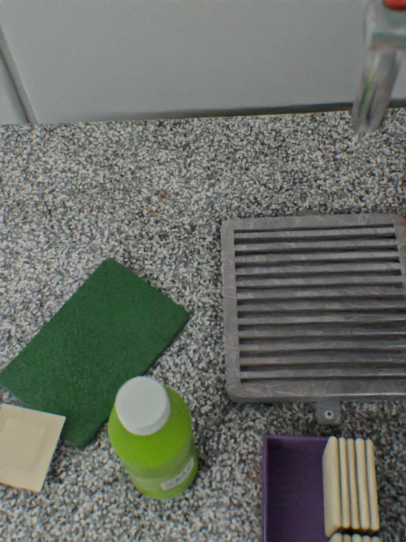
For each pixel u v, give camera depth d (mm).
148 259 726
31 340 684
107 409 653
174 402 522
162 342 678
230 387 642
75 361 674
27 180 771
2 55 884
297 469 631
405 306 668
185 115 966
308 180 758
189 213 747
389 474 630
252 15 819
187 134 789
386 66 392
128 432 506
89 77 900
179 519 621
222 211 746
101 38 845
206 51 865
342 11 819
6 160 782
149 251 730
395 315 665
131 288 703
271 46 861
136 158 778
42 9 808
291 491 624
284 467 632
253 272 688
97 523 622
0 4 802
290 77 907
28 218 751
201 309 701
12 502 632
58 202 758
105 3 801
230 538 613
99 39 846
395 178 755
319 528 611
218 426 652
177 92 926
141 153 780
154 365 678
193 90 924
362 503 562
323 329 661
